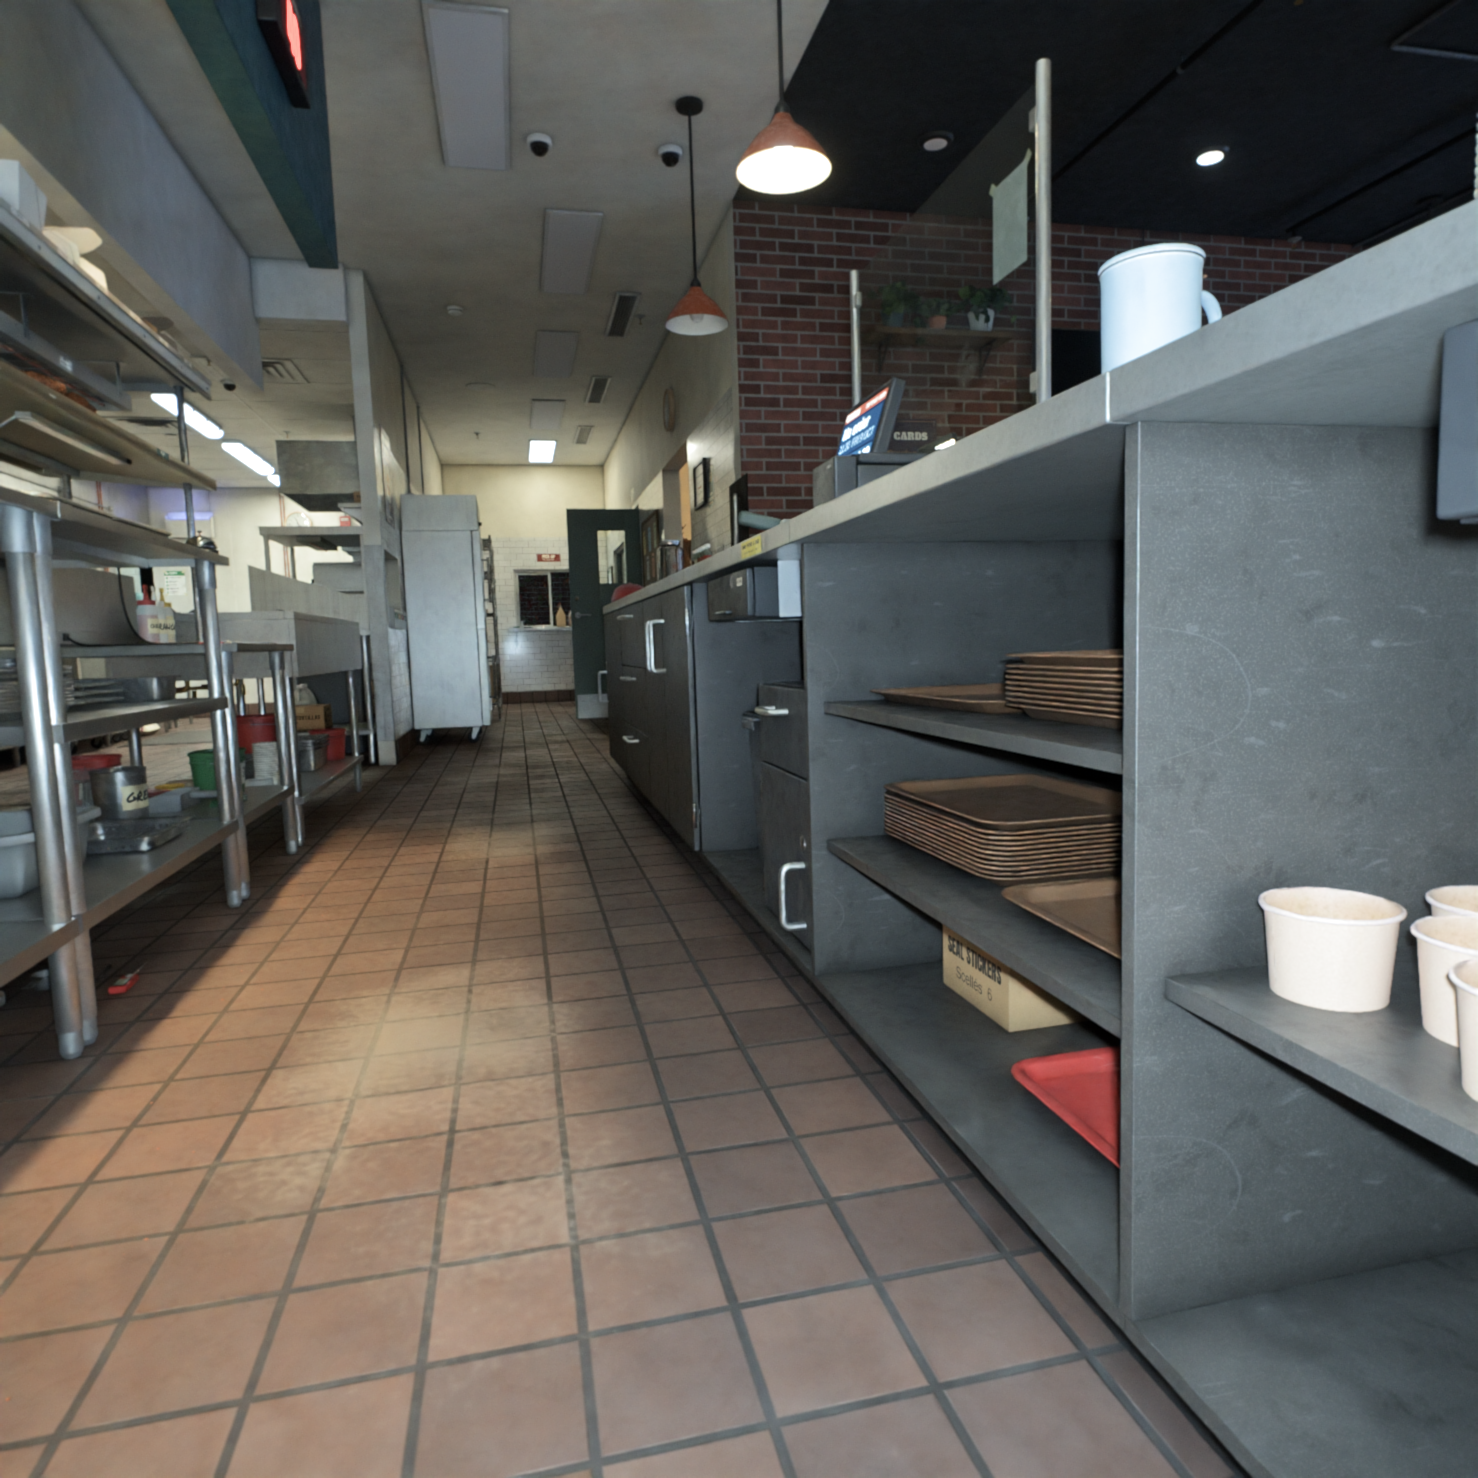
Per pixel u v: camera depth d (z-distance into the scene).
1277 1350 0.788
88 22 3.462
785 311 5.147
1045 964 1.015
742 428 5.150
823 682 1.654
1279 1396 0.741
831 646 1.651
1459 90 4.213
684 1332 0.996
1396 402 0.717
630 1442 0.861
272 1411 0.910
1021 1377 0.922
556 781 5.100
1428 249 0.488
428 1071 1.634
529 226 5.272
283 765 3.414
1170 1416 0.871
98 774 2.704
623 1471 0.831
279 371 6.822
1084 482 1.058
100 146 3.508
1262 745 0.804
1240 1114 0.832
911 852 1.558
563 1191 1.261
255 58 2.399
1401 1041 0.664
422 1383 0.939
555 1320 1.020
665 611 3.004
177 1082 1.623
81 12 3.406
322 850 3.504
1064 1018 1.451
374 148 4.403
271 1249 1.158
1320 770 0.819
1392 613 0.822
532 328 6.959
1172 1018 0.808
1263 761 0.806
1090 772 1.788
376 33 3.586
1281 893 0.792
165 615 3.238
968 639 1.708
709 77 3.934
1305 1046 0.661
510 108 4.113
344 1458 0.854
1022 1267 1.081
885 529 1.461
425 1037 1.779
